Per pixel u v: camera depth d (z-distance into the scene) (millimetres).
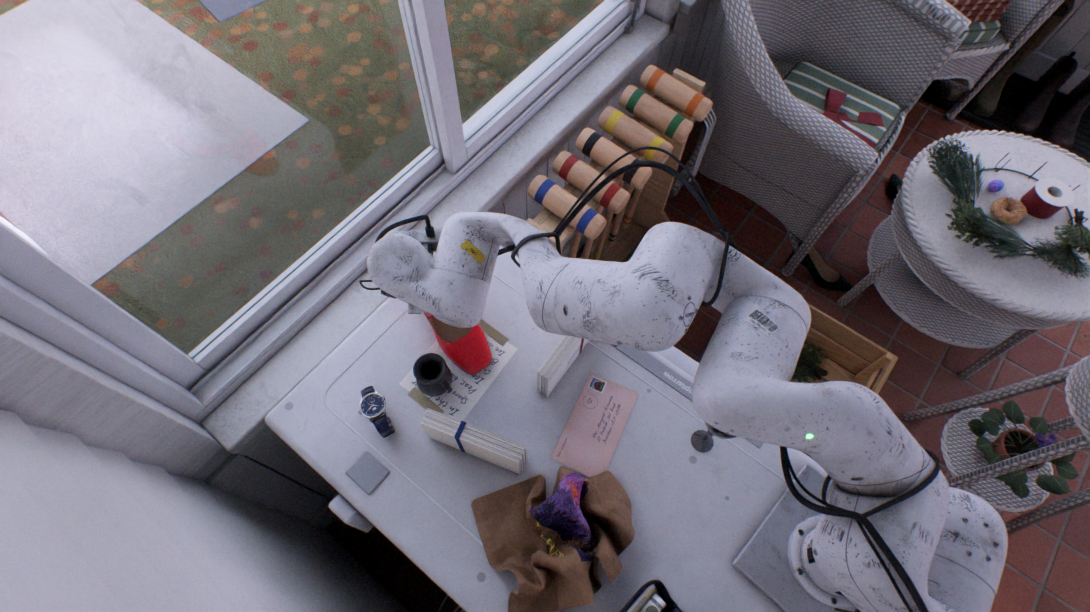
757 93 1582
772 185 1839
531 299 604
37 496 576
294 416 964
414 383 990
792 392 498
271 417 963
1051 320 1496
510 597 822
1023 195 1646
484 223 674
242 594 754
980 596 552
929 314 1824
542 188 1295
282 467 1294
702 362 565
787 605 826
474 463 929
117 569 567
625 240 2078
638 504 901
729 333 561
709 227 2168
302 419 962
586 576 784
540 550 831
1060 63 2331
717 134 1862
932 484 538
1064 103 2348
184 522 813
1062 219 1621
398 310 1053
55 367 695
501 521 887
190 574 680
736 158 1853
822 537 549
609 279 557
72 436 767
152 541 683
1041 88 2347
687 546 873
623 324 544
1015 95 2464
